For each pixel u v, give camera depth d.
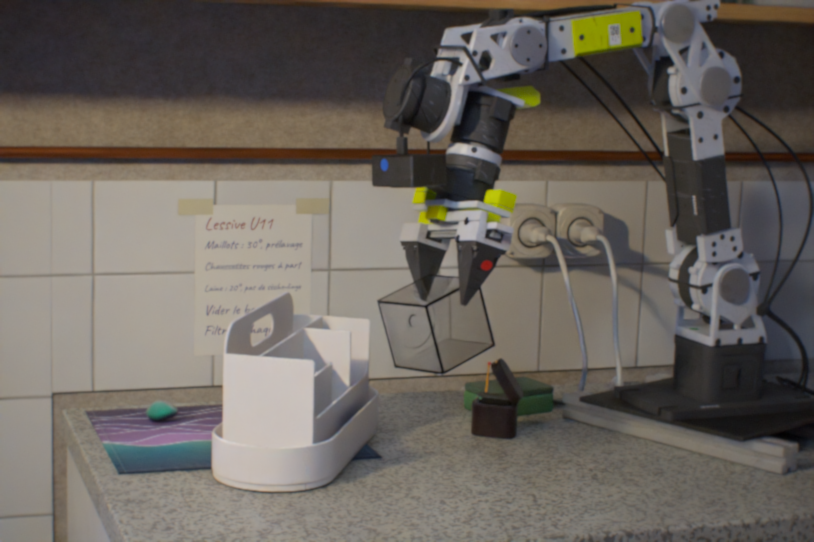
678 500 1.486
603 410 1.756
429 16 1.911
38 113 1.770
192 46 1.817
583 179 2.018
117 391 1.854
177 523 1.366
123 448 1.600
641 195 2.047
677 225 1.721
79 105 1.784
